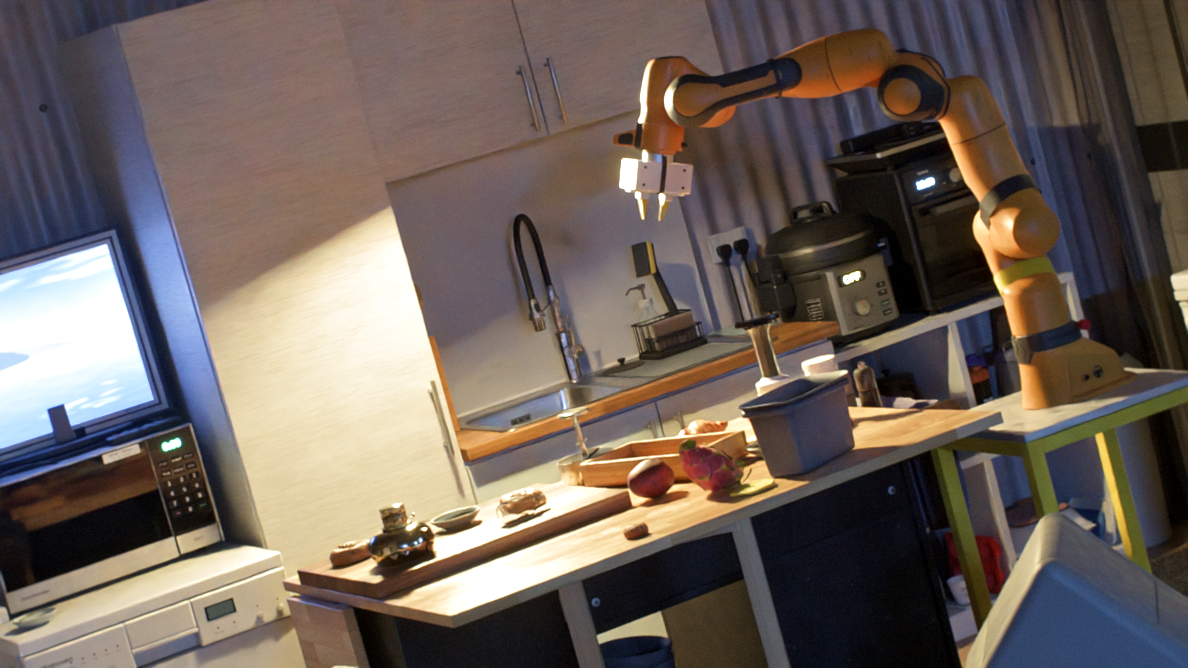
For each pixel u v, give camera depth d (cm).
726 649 547.8
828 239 710.7
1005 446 516.5
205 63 623.9
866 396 559.6
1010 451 515.3
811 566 534.0
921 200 718.7
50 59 661.2
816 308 713.6
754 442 536.4
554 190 713.5
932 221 719.3
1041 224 516.5
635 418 668.1
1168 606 434.8
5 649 598.8
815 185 749.2
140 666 601.8
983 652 431.9
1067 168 777.3
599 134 719.1
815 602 534.3
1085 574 421.2
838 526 536.3
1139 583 437.0
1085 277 783.2
